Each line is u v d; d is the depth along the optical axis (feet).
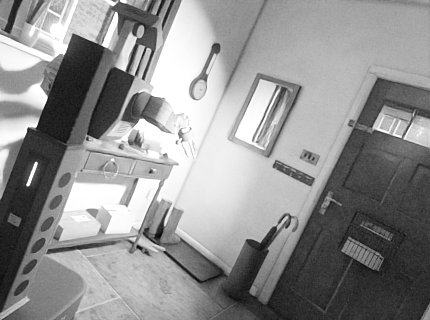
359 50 7.411
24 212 3.140
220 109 9.346
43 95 5.165
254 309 7.215
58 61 3.718
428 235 6.131
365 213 6.661
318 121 7.686
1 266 3.202
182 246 8.817
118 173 5.820
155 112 3.558
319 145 7.581
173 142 8.432
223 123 9.207
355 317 6.602
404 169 6.532
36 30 4.705
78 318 4.711
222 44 8.363
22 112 5.010
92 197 6.939
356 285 6.695
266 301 7.635
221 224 8.708
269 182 8.135
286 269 7.542
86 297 5.215
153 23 3.535
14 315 3.345
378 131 6.924
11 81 4.700
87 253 6.461
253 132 8.562
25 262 3.245
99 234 6.357
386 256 6.460
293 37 8.412
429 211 6.195
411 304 6.105
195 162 9.538
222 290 7.430
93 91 3.139
